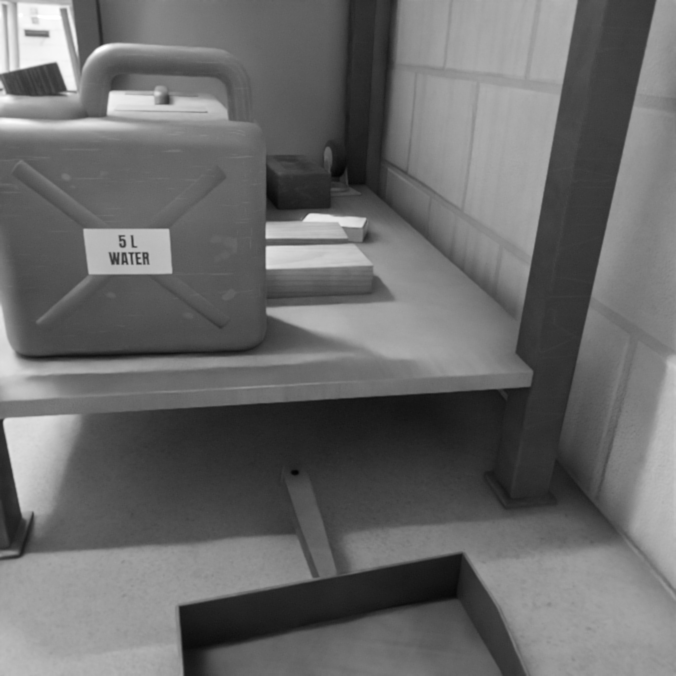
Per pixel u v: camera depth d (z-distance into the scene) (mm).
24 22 4731
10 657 482
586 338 681
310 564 525
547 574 584
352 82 1316
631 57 500
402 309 739
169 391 545
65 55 4870
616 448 637
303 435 774
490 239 904
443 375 593
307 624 518
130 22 1249
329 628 515
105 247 546
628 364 613
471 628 521
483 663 492
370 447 757
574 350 606
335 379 576
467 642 509
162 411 809
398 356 625
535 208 776
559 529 640
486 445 772
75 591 542
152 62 537
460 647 504
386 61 1371
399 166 1317
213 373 576
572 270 569
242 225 559
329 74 1359
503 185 857
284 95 1359
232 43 1299
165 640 502
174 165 528
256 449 743
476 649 503
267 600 494
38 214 527
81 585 548
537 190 769
